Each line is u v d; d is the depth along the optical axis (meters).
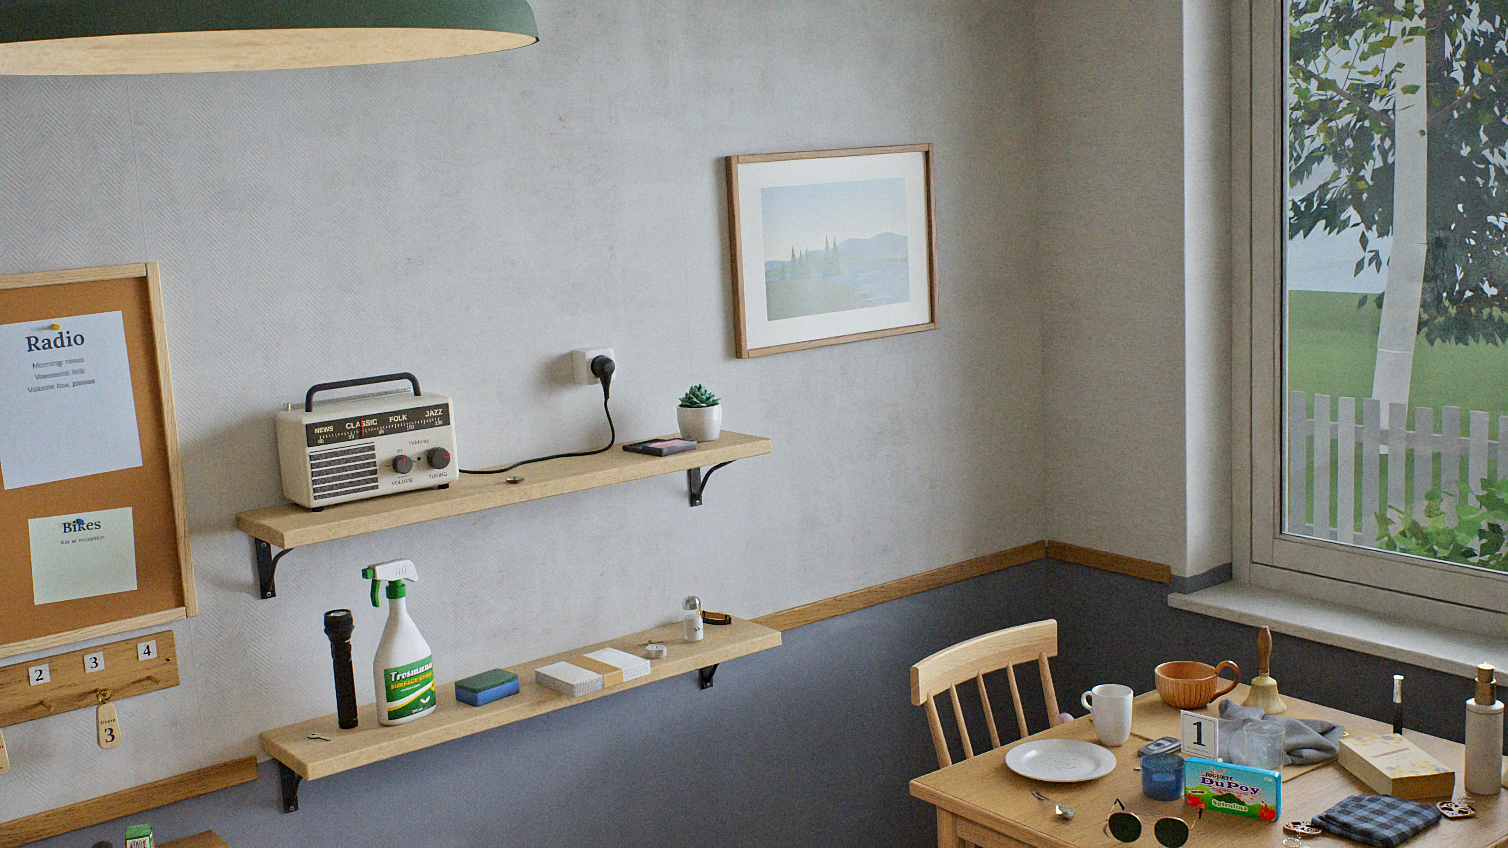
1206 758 2.775
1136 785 2.745
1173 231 3.370
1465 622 3.141
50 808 2.493
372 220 2.707
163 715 2.583
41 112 2.381
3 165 2.358
